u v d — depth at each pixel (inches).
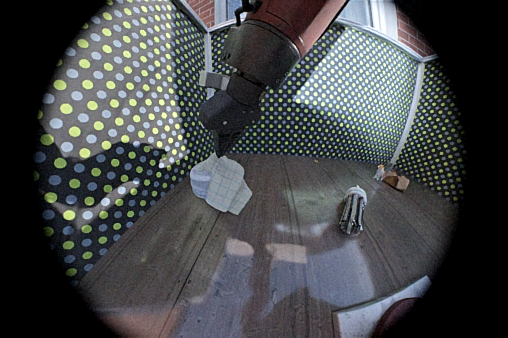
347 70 8.95
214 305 2.06
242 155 22.10
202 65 12.72
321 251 4.33
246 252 5.12
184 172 13.98
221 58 3.30
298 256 4.45
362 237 3.96
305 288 2.60
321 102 14.01
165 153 10.23
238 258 4.73
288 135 19.11
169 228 6.14
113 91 2.81
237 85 3.59
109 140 3.62
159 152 9.31
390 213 4.23
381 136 11.98
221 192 9.28
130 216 5.27
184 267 3.69
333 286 2.17
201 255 4.68
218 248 5.31
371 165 14.32
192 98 13.21
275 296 2.53
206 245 5.41
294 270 3.70
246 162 18.49
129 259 2.62
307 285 2.72
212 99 4.13
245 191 10.83
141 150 6.94
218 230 6.66
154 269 2.90
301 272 3.49
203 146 18.66
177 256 4.24
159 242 4.76
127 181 5.48
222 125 4.94
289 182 12.16
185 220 7.20
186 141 13.90
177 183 12.51
